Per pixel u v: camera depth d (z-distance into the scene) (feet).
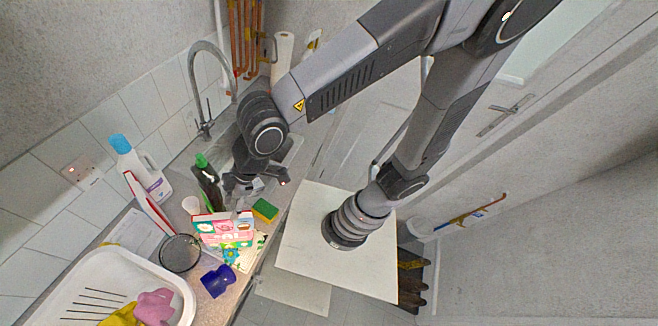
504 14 0.479
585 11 1.874
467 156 3.432
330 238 2.364
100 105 1.535
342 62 0.534
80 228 1.849
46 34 1.120
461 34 0.528
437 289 4.295
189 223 2.153
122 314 1.567
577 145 2.467
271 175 1.007
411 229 4.559
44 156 1.359
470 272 3.738
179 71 2.051
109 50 1.437
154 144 2.206
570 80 2.238
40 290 1.749
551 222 2.847
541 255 2.788
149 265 1.260
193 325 1.691
